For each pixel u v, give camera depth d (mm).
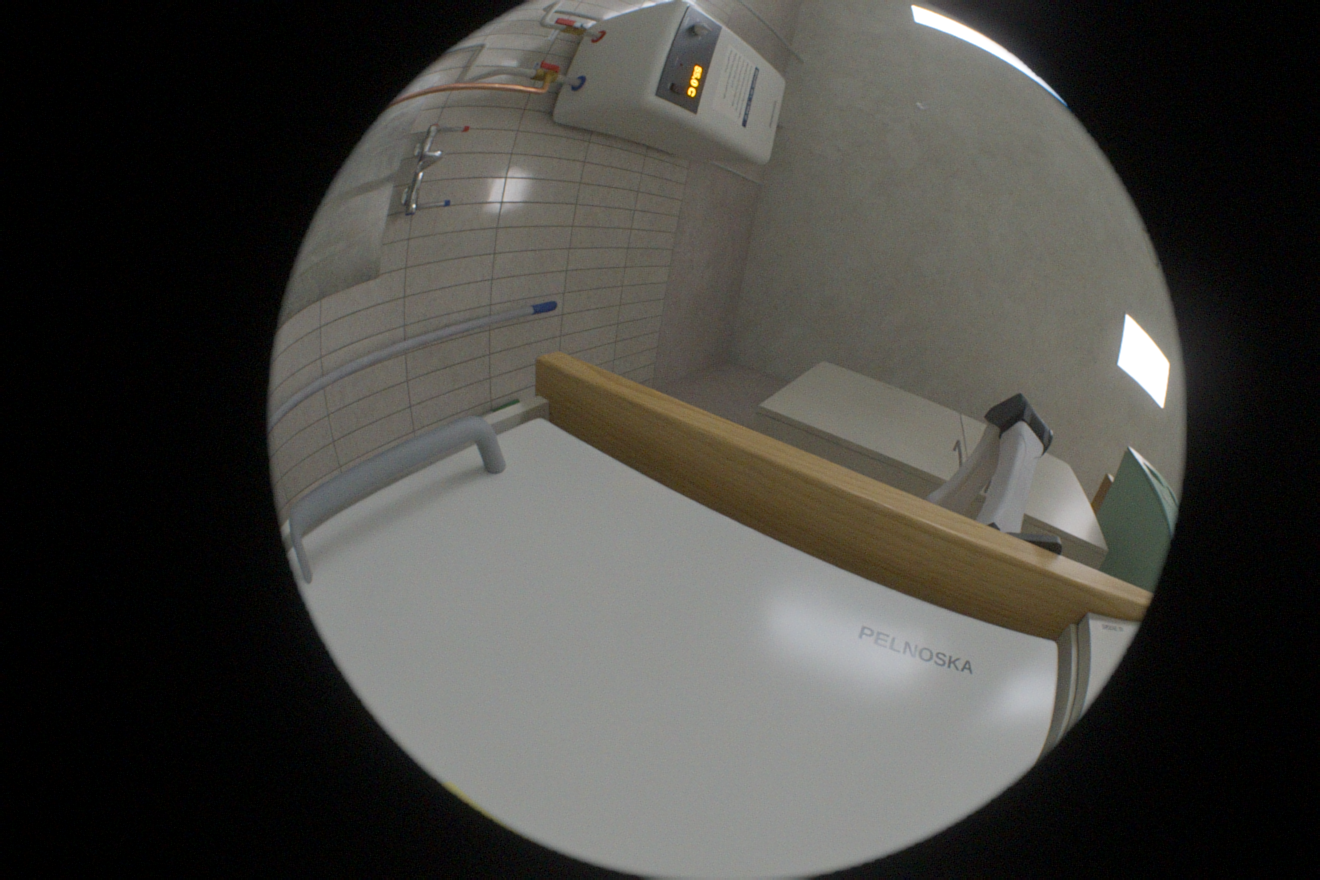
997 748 100
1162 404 991
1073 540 671
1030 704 123
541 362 386
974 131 1269
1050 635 213
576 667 143
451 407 892
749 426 1623
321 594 89
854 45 1326
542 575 185
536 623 158
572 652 150
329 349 474
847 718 139
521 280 963
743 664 164
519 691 122
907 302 1787
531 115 703
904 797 90
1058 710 122
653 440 342
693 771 109
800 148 1754
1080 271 1234
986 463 563
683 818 85
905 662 170
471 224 739
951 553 248
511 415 355
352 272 468
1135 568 461
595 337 1332
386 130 312
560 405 389
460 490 222
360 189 364
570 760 99
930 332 1776
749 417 1698
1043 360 1506
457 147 573
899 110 1425
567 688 132
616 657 154
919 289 1738
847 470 301
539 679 131
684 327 1819
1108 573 635
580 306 1212
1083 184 986
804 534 301
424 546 171
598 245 1168
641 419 342
